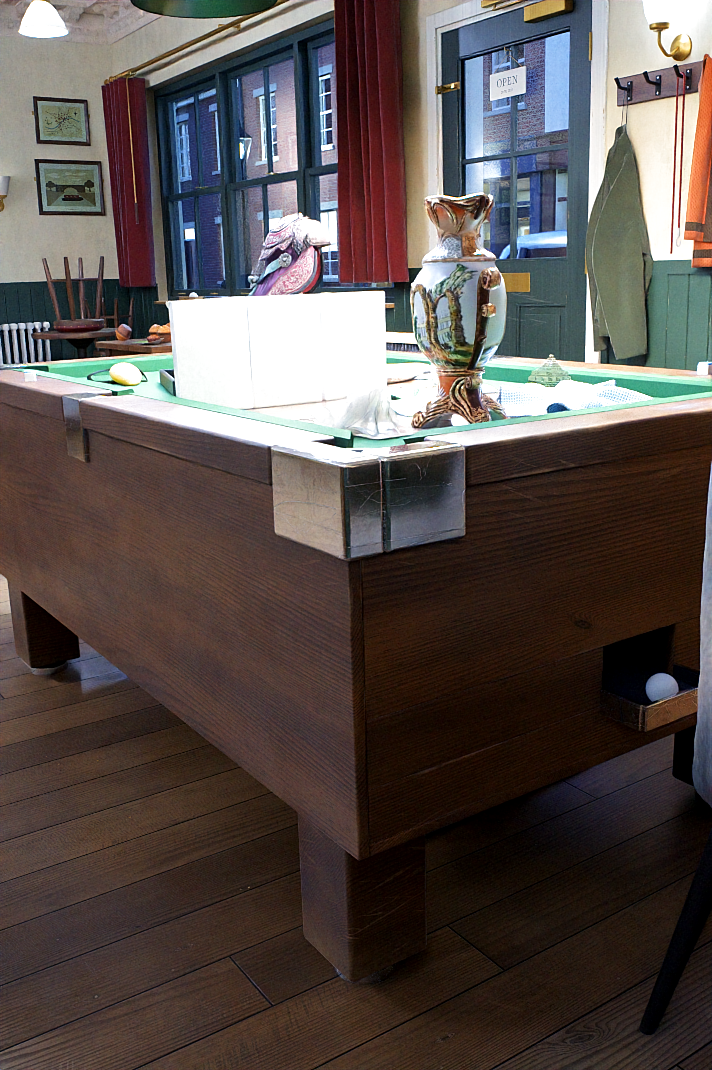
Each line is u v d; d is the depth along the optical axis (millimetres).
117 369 2471
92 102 7596
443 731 1346
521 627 1390
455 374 1641
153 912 1712
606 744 1541
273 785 1480
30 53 7285
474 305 1583
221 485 1461
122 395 1921
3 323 7549
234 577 1474
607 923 1646
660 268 3775
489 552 1330
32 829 1984
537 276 4320
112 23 7335
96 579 1998
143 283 7358
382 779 1302
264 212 6312
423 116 4755
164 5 2460
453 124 4596
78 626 2149
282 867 1833
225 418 1564
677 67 3472
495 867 1813
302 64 5714
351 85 4837
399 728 1302
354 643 1235
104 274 7901
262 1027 1440
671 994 1370
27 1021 1462
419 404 1849
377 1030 1427
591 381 2098
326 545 1224
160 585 1720
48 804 2078
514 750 1429
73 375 2728
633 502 1470
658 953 1568
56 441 2068
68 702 2582
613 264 3823
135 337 8072
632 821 1948
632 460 1451
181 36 6617
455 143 4606
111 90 7157
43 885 1797
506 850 1865
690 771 1992
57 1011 1481
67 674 2766
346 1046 1399
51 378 2310
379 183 4846
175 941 1635
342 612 1238
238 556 1452
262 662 1444
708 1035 1395
